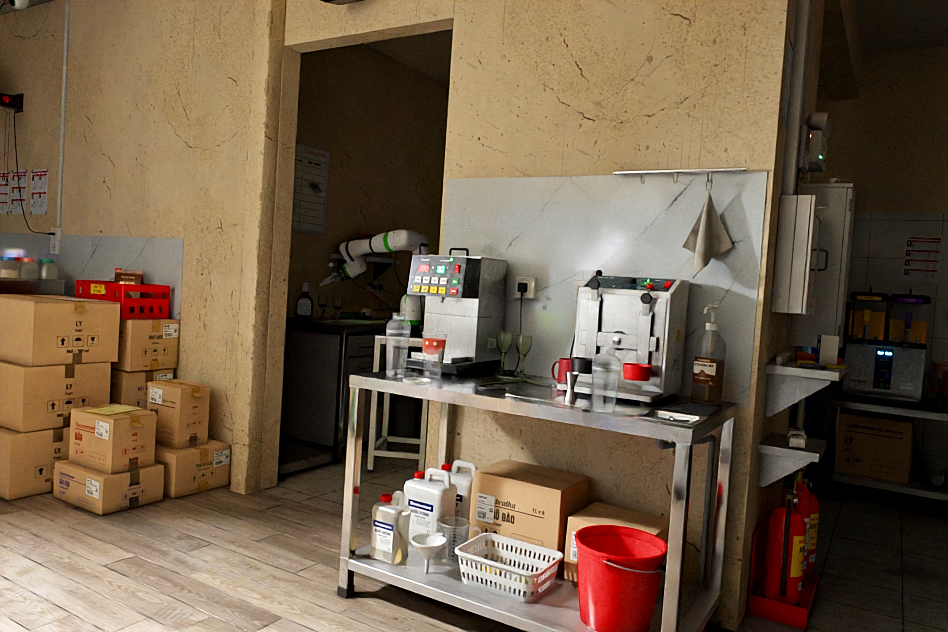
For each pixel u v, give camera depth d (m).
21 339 3.389
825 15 3.409
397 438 4.522
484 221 2.972
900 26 4.221
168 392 3.594
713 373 2.345
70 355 3.491
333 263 4.605
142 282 4.078
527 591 2.248
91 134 4.475
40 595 2.389
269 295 3.636
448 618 2.415
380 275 5.424
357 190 5.230
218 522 3.182
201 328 3.924
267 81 3.517
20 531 2.930
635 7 2.636
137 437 3.319
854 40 4.068
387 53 5.355
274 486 3.769
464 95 3.027
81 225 4.534
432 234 6.105
